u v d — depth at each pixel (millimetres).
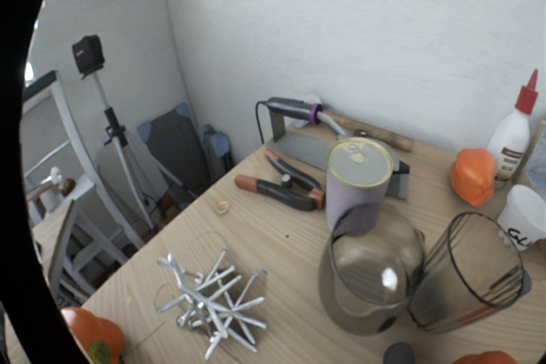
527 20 140
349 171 159
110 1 483
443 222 188
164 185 1082
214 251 173
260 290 143
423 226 189
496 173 201
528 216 109
